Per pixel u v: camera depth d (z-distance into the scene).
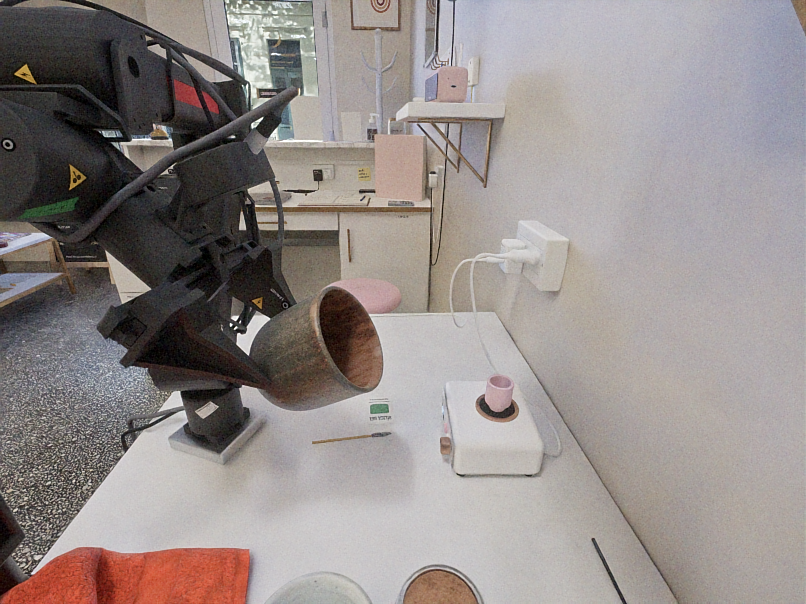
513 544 0.358
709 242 0.284
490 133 0.831
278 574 0.331
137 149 1.952
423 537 0.363
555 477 0.428
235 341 0.450
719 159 0.275
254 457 0.448
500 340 0.706
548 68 0.550
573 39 0.478
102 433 1.515
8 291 2.387
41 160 0.188
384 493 0.406
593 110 0.436
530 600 0.315
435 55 1.632
